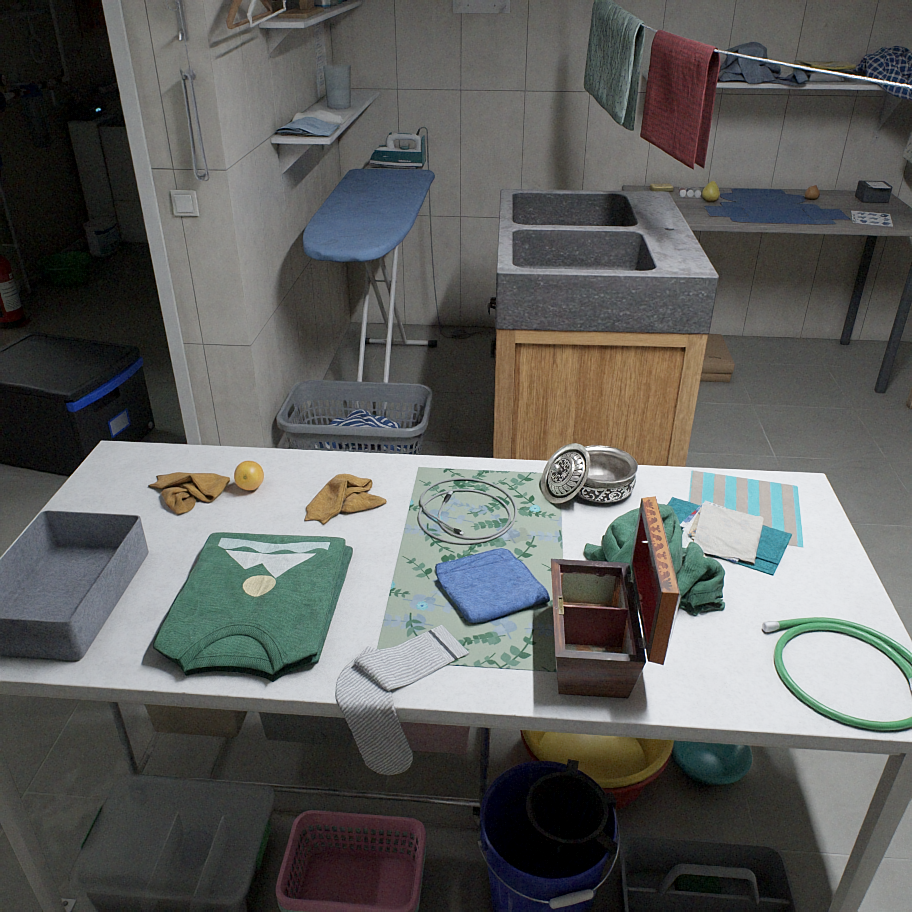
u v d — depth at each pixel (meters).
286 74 3.261
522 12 3.820
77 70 5.627
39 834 2.032
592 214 3.445
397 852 1.939
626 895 1.786
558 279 2.608
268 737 2.004
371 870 1.922
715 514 1.747
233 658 1.397
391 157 3.997
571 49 3.882
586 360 2.768
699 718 1.320
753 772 2.184
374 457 1.975
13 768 2.192
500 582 1.568
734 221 3.649
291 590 1.524
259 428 3.158
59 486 3.307
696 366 2.741
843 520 1.765
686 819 2.068
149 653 1.438
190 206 2.719
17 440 3.339
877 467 3.428
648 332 2.685
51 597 1.553
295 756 2.225
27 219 5.142
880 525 3.093
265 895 1.904
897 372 4.167
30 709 2.359
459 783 2.155
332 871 1.920
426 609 1.530
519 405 2.870
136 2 2.430
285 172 3.308
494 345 2.781
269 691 1.367
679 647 1.452
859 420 3.758
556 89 3.977
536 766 1.853
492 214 4.312
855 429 3.690
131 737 2.277
